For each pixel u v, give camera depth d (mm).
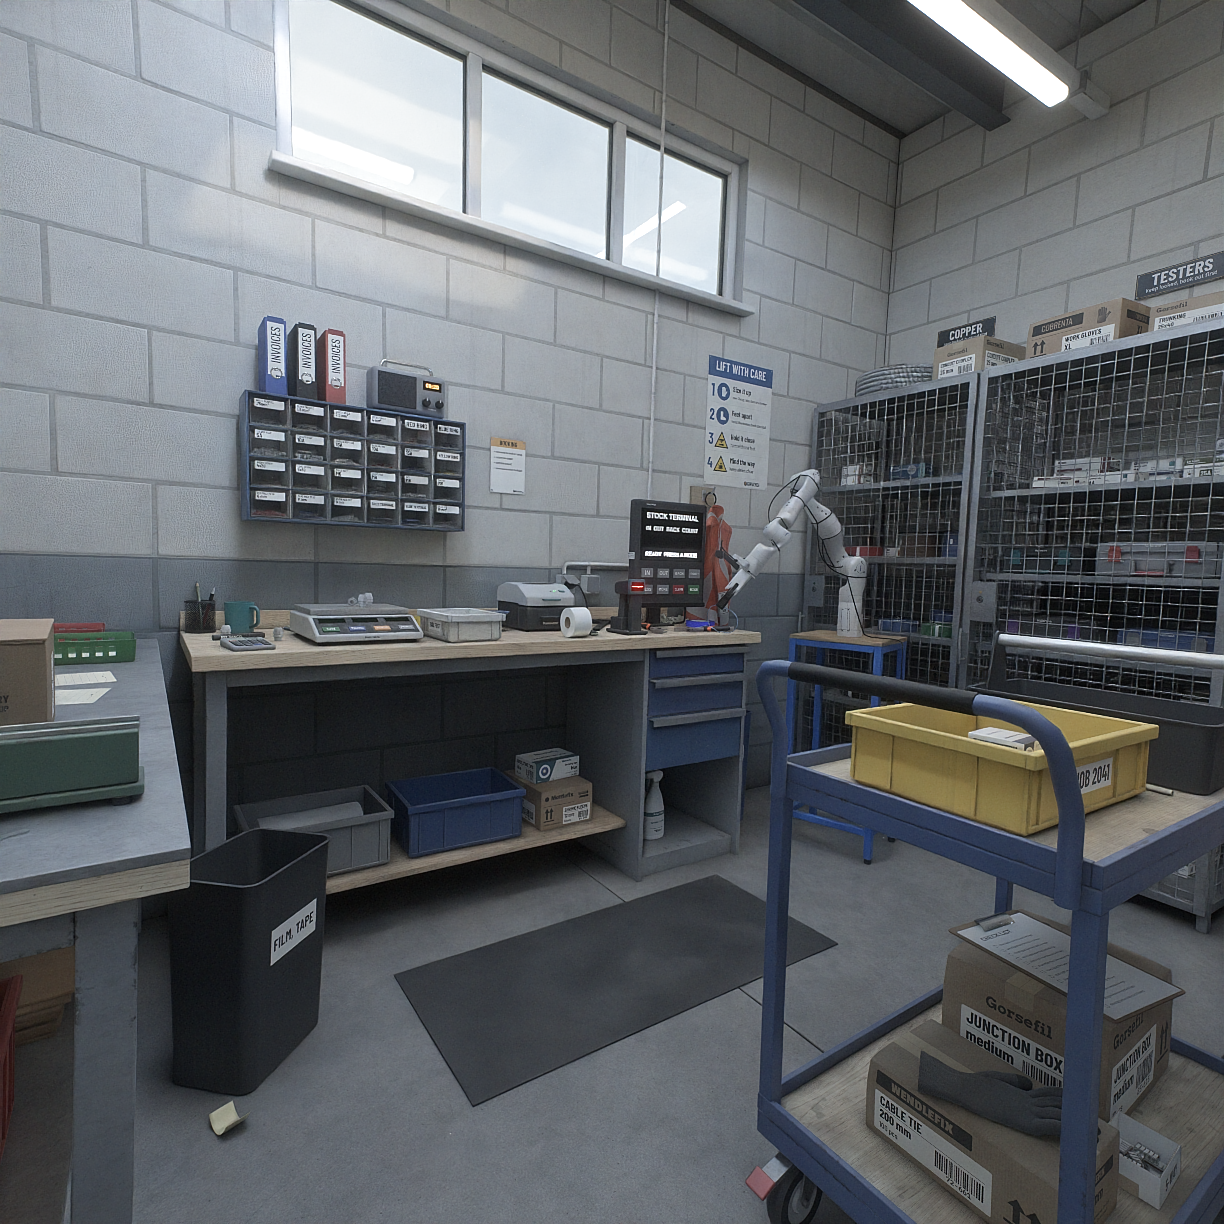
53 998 1405
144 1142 1414
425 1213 1272
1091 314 2723
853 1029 1798
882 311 3953
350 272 2407
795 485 2746
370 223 2433
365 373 2457
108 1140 676
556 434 2884
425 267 2544
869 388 3450
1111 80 3093
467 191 2676
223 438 2239
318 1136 1429
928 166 3776
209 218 2180
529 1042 1699
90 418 2057
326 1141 1418
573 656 2343
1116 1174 1105
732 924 2275
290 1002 1634
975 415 2960
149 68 2080
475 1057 1645
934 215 3748
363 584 2506
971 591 2969
